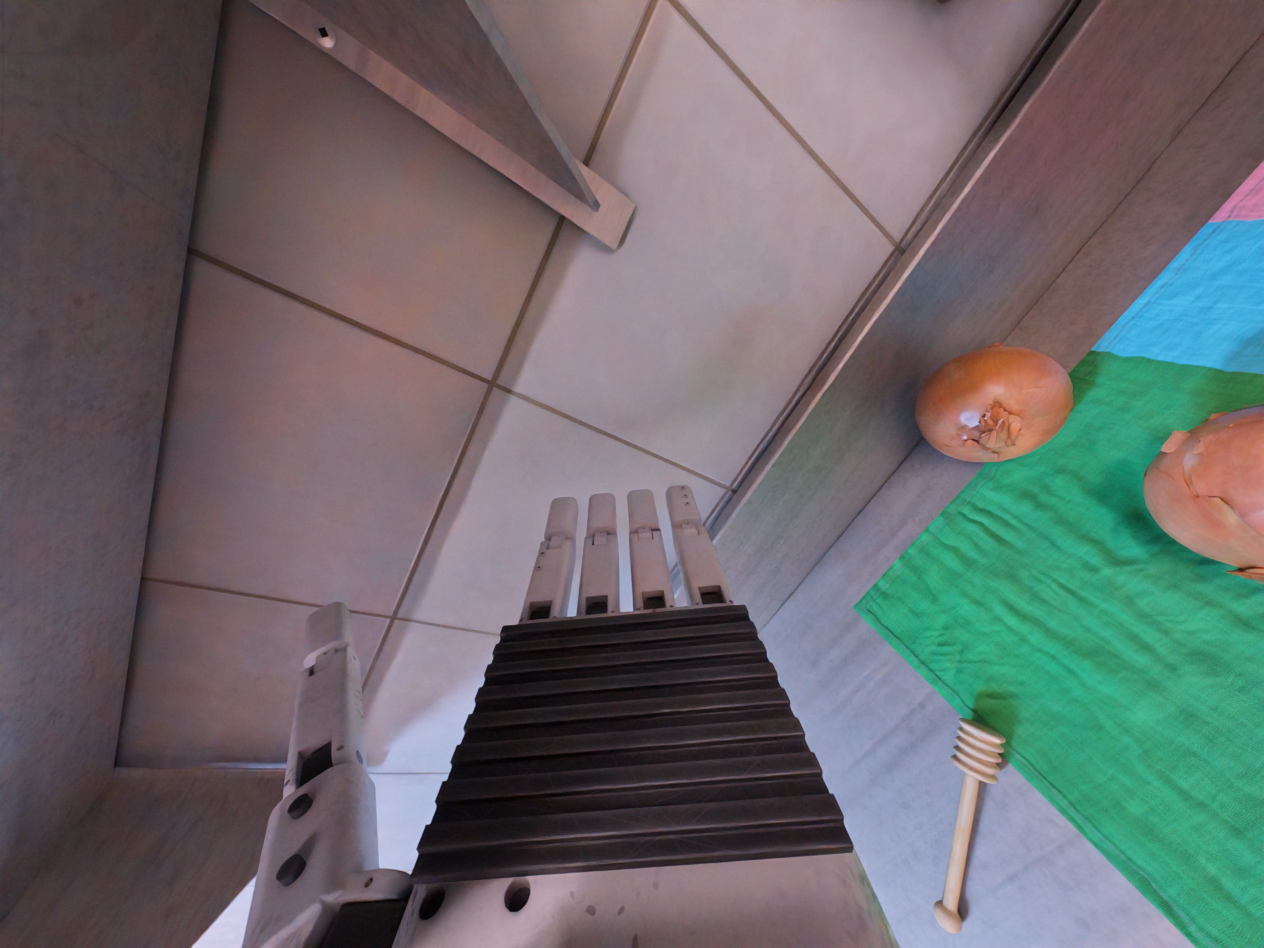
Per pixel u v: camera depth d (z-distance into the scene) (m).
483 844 0.065
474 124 0.171
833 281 0.258
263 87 0.157
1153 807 0.177
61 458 0.147
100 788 0.272
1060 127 0.227
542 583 0.146
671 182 0.208
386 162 0.177
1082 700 0.204
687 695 0.087
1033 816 0.206
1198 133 0.240
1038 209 0.248
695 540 0.160
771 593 0.362
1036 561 0.236
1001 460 0.249
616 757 0.077
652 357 0.250
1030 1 0.212
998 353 0.232
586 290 0.222
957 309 0.268
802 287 0.254
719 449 0.297
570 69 0.178
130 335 0.156
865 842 0.261
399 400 0.224
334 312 0.197
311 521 0.243
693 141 0.202
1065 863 0.192
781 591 0.365
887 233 0.252
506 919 0.058
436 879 0.063
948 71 0.218
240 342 0.193
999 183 0.233
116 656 0.230
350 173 0.175
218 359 0.194
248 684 0.287
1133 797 0.182
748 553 0.329
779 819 0.064
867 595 0.312
